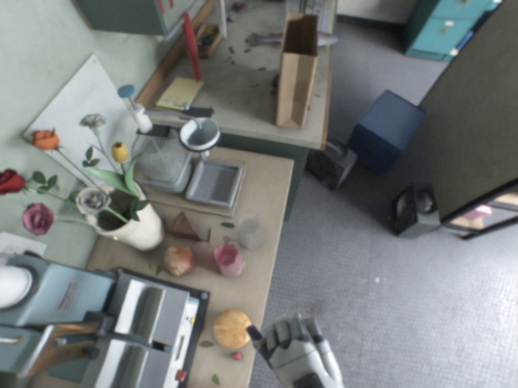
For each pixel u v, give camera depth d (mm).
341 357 1355
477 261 1585
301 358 276
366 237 1659
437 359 1337
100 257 781
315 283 1536
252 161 936
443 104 1661
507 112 1126
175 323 561
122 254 787
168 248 754
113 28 578
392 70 2435
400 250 1621
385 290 1513
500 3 1356
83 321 482
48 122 538
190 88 952
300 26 744
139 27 563
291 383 271
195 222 837
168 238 813
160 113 612
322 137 863
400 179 1852
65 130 587
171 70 1025
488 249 1622
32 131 508
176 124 908
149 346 544
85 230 746
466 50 1510
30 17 480
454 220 1542
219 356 671
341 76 2348
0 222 488
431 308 1460
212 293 745
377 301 1486
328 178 1732
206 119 640
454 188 1421
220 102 931
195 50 773
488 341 1377
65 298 429
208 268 775
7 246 505
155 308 542
